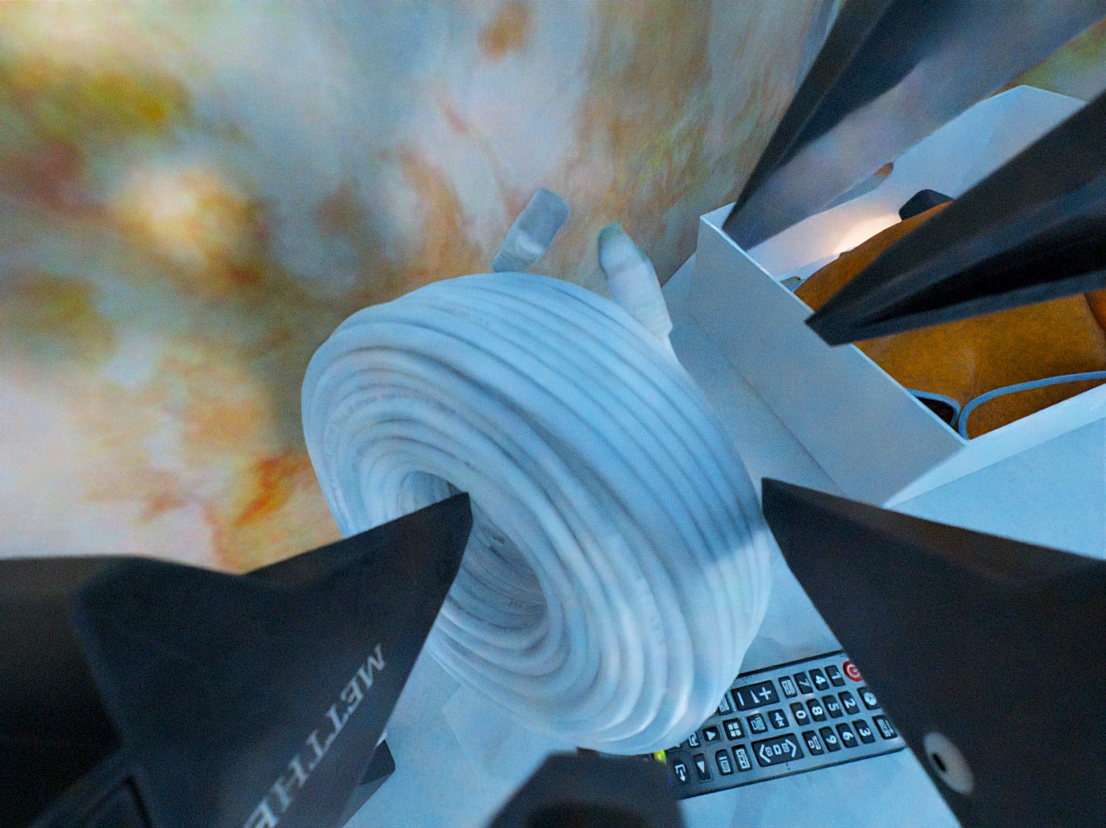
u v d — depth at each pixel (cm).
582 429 7.4
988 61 7.9
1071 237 5.7
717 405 37.4
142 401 16.4
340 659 6.5
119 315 14.7
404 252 21.7
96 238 13.4
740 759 22.3
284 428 21.4
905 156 36.9
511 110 22.4
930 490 29.7
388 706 7.5
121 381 15.6
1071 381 27.9
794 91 48.8
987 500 28.5
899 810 21.5
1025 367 30.3
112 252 13.8
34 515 15.6
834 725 22.4
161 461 17.9
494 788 25.7
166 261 14.9
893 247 6.0
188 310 16.1
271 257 17.3
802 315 27.4
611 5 23.9
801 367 29.7
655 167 35.1
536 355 8.4
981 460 25.8
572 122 25.9
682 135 35.9
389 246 20.9
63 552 16.8
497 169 23.5
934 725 5.6
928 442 22.0
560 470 7.9
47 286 13.1
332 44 15.5
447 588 9.6
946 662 5.3
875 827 21.4
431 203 21.5
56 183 12.3
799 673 23.9
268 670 5.4
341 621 6.6
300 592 5.9
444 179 21.4
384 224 20.2
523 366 8.0
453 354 8.0
